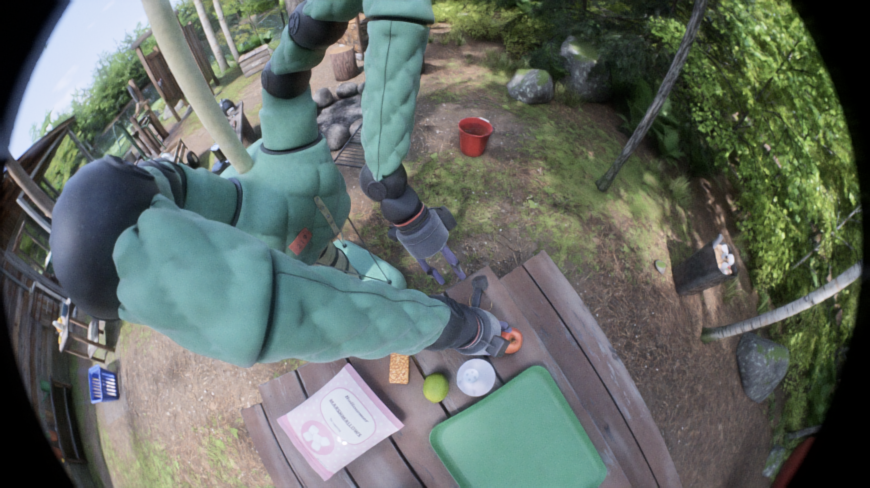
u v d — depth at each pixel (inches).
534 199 66.63
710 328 40.15
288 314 4.51
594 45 83.85
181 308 2.91
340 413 16.32
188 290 2.96
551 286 36.93
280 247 19.01
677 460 24.98
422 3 7.22
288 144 18.28
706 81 35.78
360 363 20.60
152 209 2.81
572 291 36.37
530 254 58.34
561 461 15.04
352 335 6.16
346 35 120.27
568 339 32.62
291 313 4.58
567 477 13.97
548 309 35.12
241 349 3.61
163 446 24.85
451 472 14.95
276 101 15.90
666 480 15.42
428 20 7.89
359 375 20.04
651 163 75.36
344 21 10.35
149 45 1008.72
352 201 66.34
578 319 34.04
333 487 14.11
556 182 70.08
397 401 18.97
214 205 13.76
